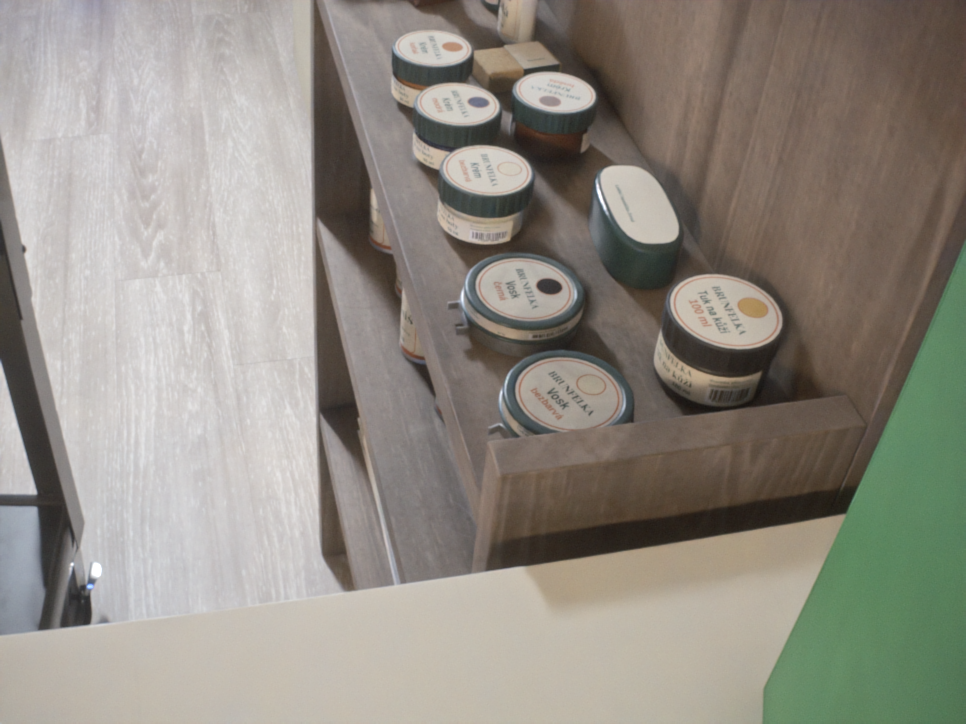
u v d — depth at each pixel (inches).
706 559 22.86
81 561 58.97
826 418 24.34
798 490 25.28
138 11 111.67
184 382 74.94
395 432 40.89
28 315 48.24
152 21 110.27
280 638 20.73
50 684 19.53
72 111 97.50
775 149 26.88
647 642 21.33
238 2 114.27
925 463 13.92
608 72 36.76
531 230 31.56
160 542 65.50
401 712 19.86
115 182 90.31
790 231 26.68
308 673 20.25
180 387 74.59
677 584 22.36
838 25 23.50
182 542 65.66
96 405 72.78
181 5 113.09
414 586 21.83
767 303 26.91
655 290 30.13
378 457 39.98
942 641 12.07
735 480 24.42
